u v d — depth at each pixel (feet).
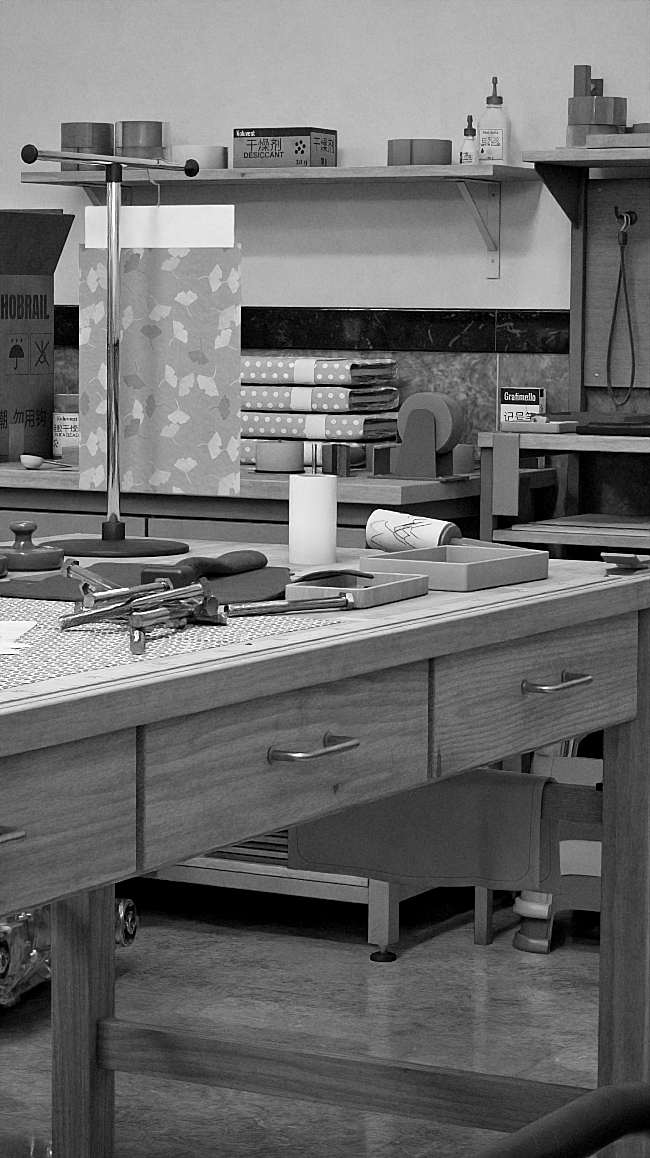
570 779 15.968
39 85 18.904
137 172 17.752
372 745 8.662
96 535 11.997
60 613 8.978
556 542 15.862
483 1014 14.691
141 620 8.193
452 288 17.588
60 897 7.330
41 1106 12.946
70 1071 11.987
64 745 7.197
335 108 17.875
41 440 17.676
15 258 17.258
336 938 16.419
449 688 9.105
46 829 7.146
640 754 10.647
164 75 18.444
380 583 9.735
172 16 18.381
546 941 16.068
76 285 18.889
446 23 17.468
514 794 10.940
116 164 11.084
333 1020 14.542
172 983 15.302
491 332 17.378
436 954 16.037
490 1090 11.114
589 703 10.093
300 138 17.401
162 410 11.481
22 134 18.998
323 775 8.400
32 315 17.522
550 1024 14.498
